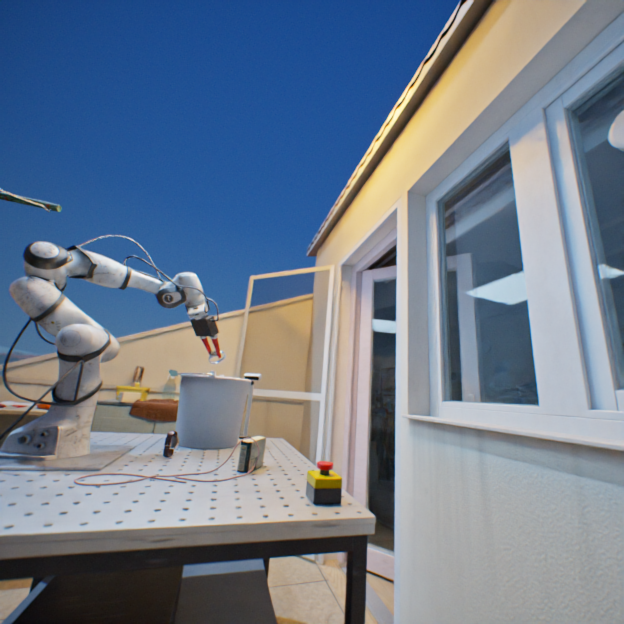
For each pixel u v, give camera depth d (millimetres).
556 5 841
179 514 545
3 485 619
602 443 568
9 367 2047
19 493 584
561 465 654
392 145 1735
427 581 971
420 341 1309
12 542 432
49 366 2146
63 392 867
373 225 1821
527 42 918
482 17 1140
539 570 664
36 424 832
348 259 2201
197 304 1230
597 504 584
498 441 806
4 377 878
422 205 1501
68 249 1069
